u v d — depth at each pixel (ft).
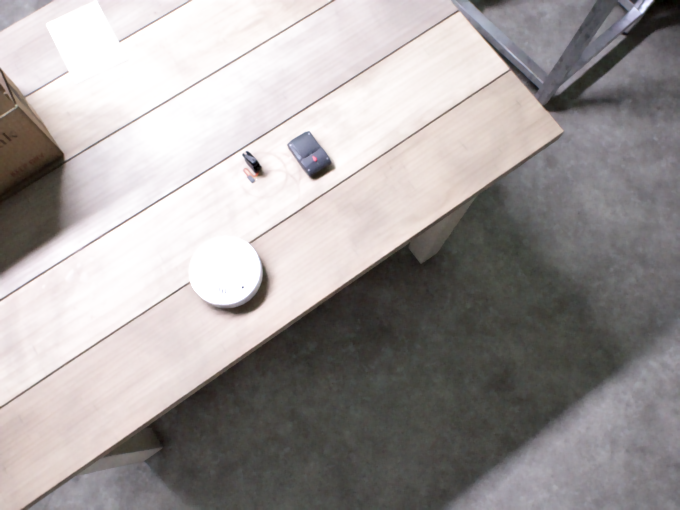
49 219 3.500
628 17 6.754
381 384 6.144
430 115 3.716
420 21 3.878
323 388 6.122
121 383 3.279
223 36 3.821
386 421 6.056
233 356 3.327
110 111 3.677
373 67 3.790
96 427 3.220
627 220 6.639
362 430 6.030
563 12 7.281
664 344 6.309
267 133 3.666
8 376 3.275
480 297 6.391
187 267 3.446
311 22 3.860
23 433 3.204
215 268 3.327
